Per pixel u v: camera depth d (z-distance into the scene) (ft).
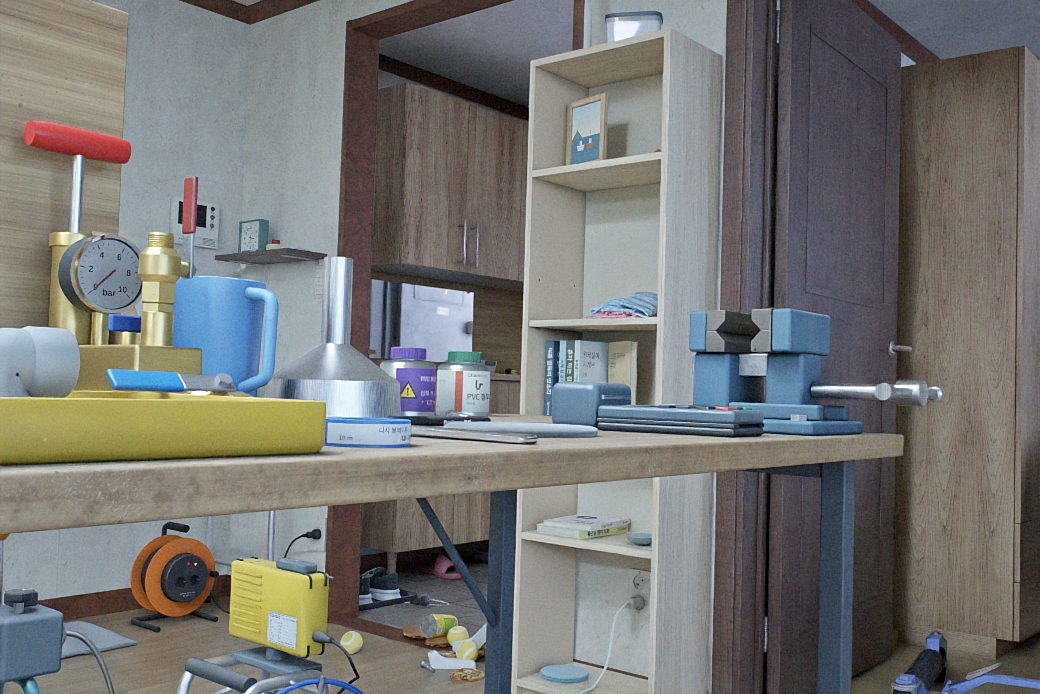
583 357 8.854
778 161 8.820
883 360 10.633
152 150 12.243
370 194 12.155
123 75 3.316
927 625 11.366
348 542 11.876
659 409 3.072
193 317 3.180
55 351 1.840
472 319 16.427
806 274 9.023
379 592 12.858
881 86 10.602
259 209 12.961
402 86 14.016
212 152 12.873
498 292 16.934
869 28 10.322
